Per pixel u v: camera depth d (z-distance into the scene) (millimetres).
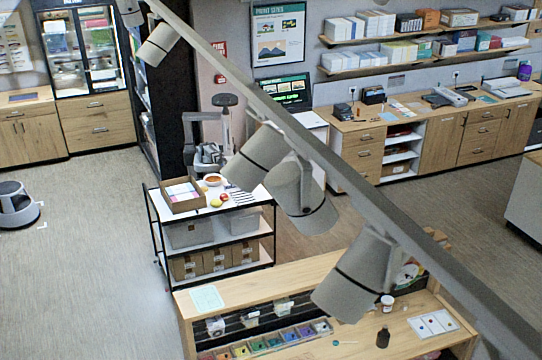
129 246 5099
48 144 6249
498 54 6312
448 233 5257
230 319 2847
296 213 1354
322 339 3020
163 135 5419
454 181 6079
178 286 4417
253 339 2960
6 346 4047
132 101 6328
